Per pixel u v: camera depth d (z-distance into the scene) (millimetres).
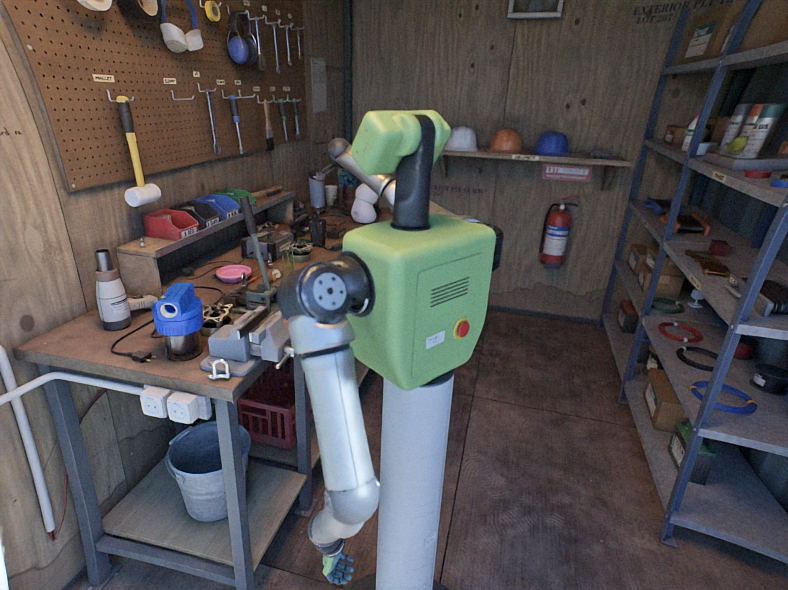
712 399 1640
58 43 1309
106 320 1377
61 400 1376
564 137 2912
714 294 1711
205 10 1756
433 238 860
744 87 2740
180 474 1526
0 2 1211
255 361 1243
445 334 928
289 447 1951
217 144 1892
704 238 2350
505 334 3322
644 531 1898
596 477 2137
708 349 2161
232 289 1690
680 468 1761
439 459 1050
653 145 2721
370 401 2577
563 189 3213
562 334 3351
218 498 1595
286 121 2524
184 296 1224
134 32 1521
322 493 2003
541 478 2119
